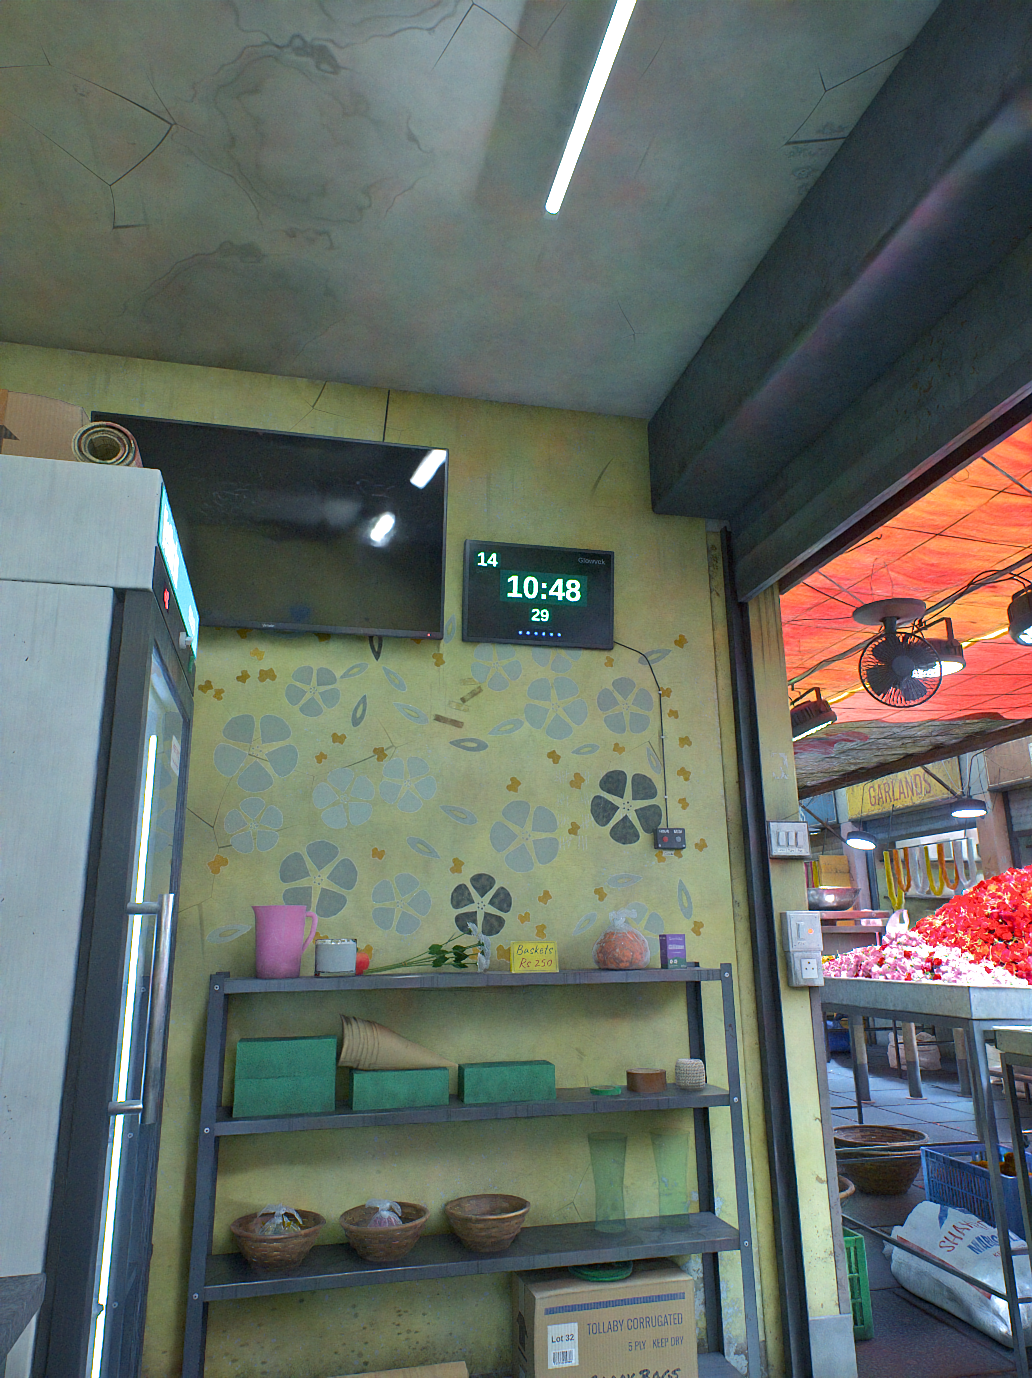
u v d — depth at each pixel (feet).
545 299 8.344
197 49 6.003
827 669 18.194
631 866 8.945
